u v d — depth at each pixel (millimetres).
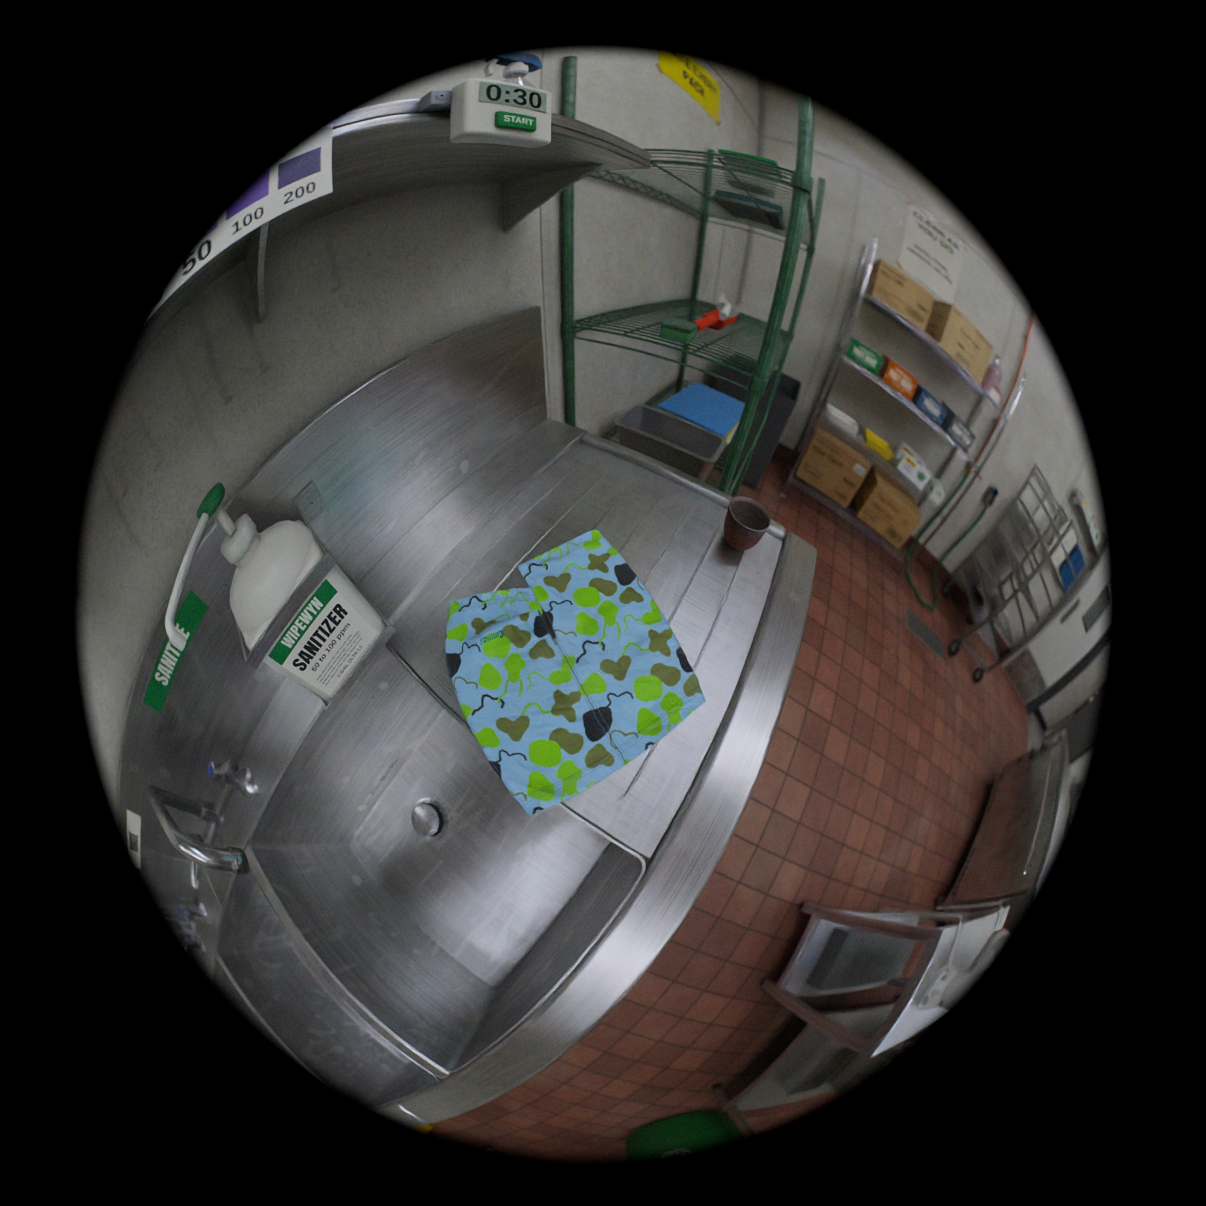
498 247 325
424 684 375
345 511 372
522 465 589
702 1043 457
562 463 614
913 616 1486
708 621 443
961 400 771
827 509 1932
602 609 447
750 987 608
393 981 211
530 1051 134
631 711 377
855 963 417
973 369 461
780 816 1009
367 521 418
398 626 429
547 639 422
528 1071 108
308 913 207
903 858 768
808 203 163
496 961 379
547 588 460
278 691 344
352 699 395
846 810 976
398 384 344
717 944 754
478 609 442
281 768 286
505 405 555
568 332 570
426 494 505
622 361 854
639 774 341
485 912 438
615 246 508
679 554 502
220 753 229
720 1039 455
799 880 852
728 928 787
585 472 600
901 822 877
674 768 346
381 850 474
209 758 204
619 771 345
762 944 722
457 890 456
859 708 1215
